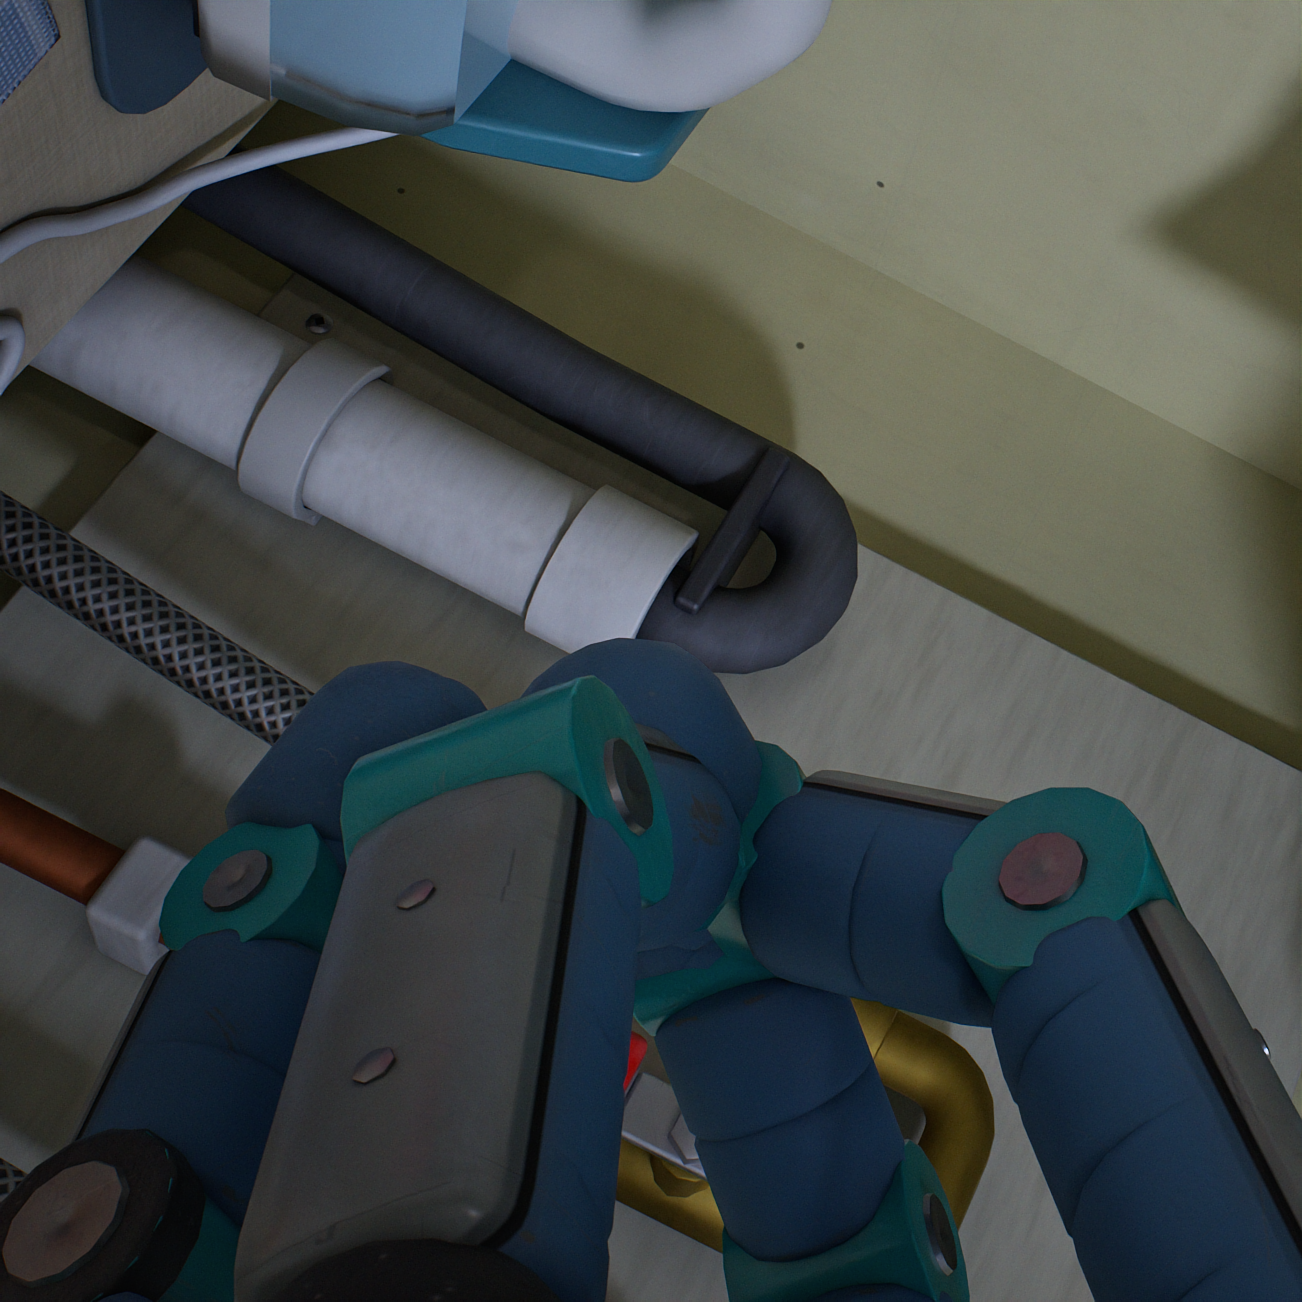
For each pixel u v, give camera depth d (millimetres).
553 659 619
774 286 731
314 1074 103
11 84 477
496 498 590
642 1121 503
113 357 586
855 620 655
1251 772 667
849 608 656
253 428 582
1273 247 665
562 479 604
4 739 561
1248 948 635
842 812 151
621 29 527
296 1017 158
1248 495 743
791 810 152
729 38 508
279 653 595
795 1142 155
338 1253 93
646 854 128
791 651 610
